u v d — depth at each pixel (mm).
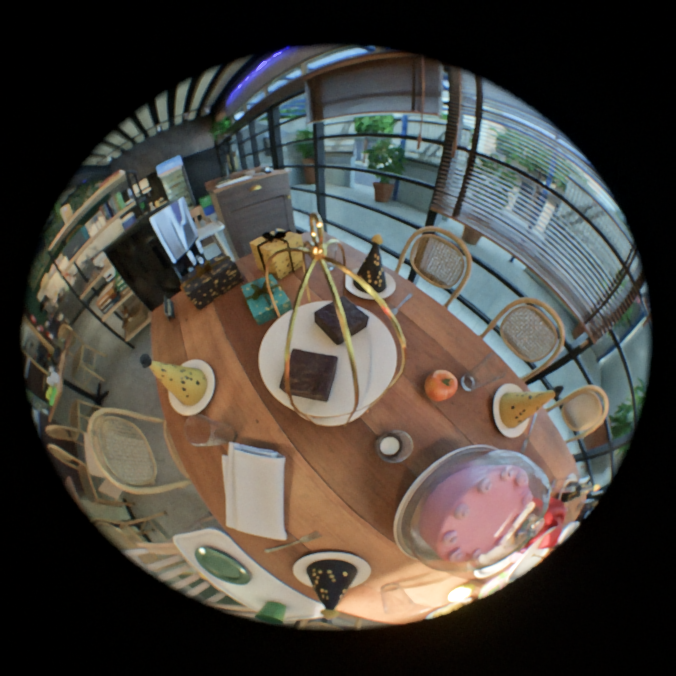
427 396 407
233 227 1243
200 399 383
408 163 2523
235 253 1533
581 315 338
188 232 561
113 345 1323
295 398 231
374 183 2906
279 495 250
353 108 456
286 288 605
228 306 568
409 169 2593
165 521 458
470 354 466
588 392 290
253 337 500
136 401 1010
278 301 512
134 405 985
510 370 430
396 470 317
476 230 625
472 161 405
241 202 1113
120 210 522
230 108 888
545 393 242
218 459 317
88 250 1427
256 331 511
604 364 907
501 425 331
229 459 285
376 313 544
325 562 169
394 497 281
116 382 1072
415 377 435
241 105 801
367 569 153
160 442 865
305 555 191
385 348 271
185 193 2722
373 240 451
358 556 190
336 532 235
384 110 395
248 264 697
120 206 495
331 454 342
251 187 1054
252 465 268
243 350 477
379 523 245
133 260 417
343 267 128
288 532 230
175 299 605
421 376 436
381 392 235
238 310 556
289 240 552
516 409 307
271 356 264
